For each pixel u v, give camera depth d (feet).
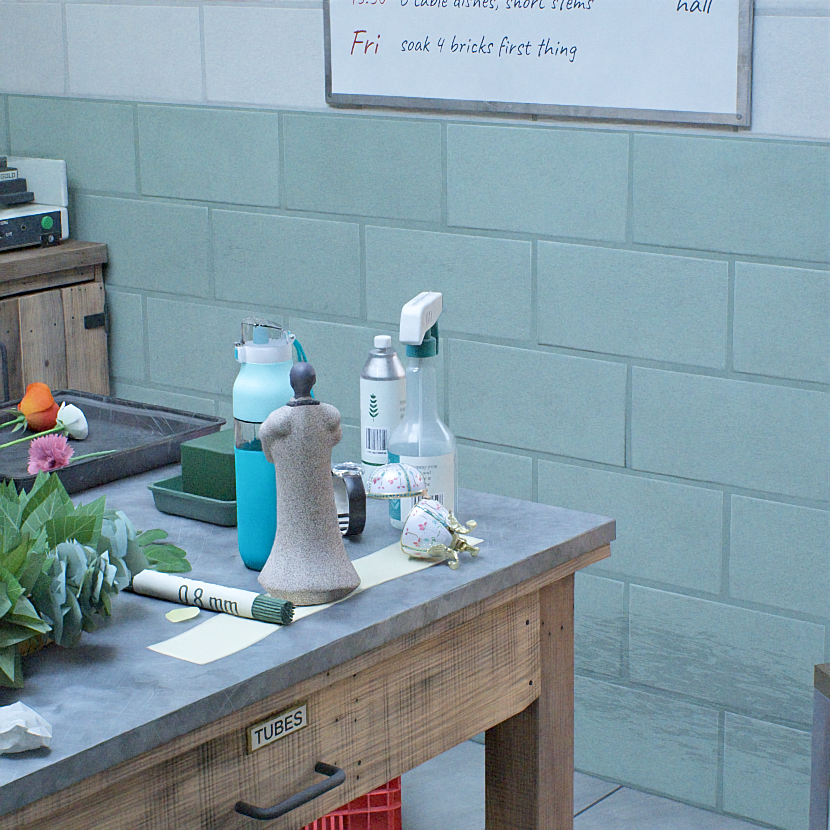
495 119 11.723
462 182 11.954
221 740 5.859
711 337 11.107
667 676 11.742
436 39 11.794
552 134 11.492
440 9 11.733
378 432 7.528
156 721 5.526
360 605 6.418
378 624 6.269
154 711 5.573
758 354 10.940
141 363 13.993
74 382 13.807
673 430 11.379
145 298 13.843
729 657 11.449
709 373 11.164
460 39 11.687
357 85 12.231
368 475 7.592
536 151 11.583
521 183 11.691
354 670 6.221
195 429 8.159
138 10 13.336
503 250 11.870
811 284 10.659
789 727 11.298
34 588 5.895
